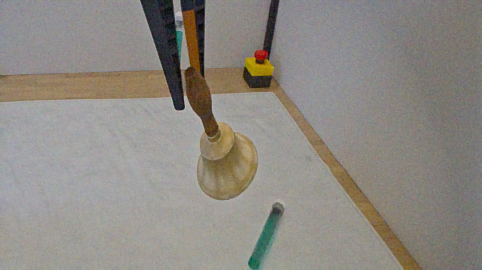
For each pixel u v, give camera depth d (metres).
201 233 1.021
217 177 0.614
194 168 1.190
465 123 0.850
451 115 0.879
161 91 1.477
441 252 0.918
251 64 1.500
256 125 1.351
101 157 1.209
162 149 1.246
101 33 1.497
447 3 0.875
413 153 0.977
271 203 1.103
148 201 1.091
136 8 1.475
